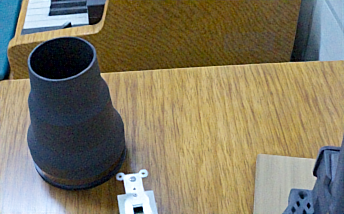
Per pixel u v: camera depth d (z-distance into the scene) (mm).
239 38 985
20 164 536
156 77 632
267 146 556
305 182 503
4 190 512
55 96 443
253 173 530
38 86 443
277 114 589
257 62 1033
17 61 969
